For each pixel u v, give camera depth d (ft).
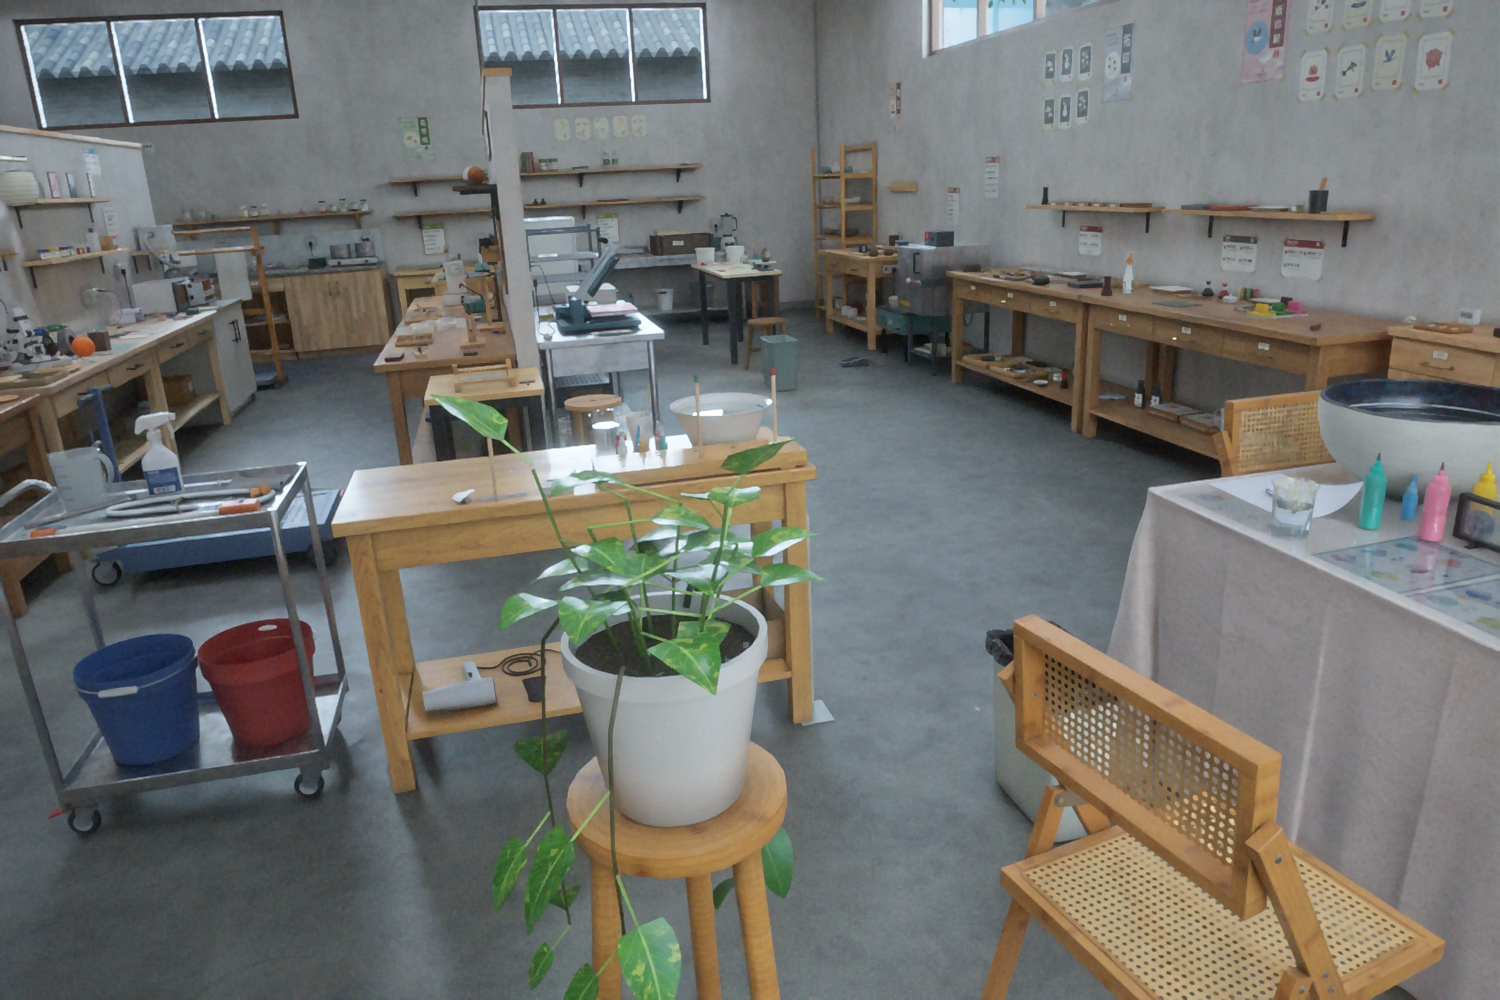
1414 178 13.075
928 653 10.447
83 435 19.261
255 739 8.404
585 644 2.762
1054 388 19.949
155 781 7.899
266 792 8.505
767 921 2.782
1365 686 5.720
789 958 6.430
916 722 9.147
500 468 8.861
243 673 8.099
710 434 8.909
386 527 7.683
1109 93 19.282
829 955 6.439
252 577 13.465
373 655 8.019
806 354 28.295
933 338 24.175
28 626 12.172
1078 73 20.187
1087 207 19.386
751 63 34.711
